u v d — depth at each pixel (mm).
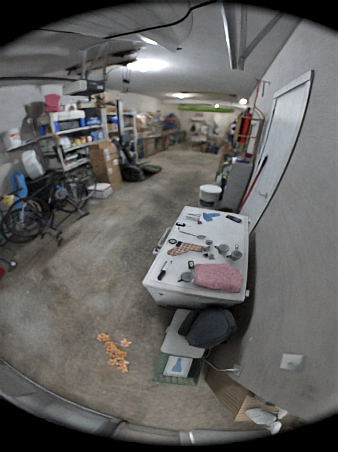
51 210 2414
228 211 2551
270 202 1117
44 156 2293
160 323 1233
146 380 686
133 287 1550
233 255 968
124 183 3544
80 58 674
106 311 1277
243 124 1716
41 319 1028
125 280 1612
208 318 691
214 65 1292
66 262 1712
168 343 797
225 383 460
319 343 222
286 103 806
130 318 1249
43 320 1026
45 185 1882
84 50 486
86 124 2280
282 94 825
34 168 1768
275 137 1145
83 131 2568
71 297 1339
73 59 648
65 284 1458
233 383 407
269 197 1123
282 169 927
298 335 321
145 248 2016
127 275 1668
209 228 1183
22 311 1029
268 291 703
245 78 1744
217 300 779
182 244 1034
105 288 1500
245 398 230
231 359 595
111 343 953
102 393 464
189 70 1608
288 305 480
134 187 3379
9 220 1644
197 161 5196
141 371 770
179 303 1062
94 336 1021
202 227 1189
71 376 558
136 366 812
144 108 4634
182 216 1286
